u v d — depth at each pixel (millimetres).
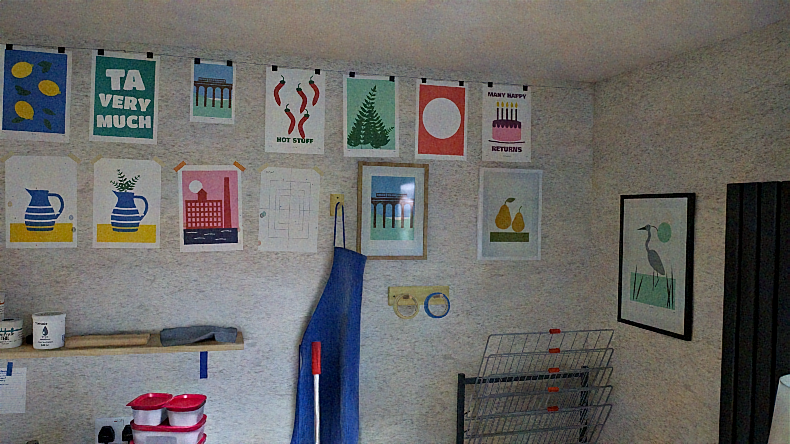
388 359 2291
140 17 1758
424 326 2328
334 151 2219
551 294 2475
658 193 2133
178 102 2068
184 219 2081
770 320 1597
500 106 2380
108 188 2013
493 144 2376
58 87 1953
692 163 1980
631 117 2279
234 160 2123
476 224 2378
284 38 1954
